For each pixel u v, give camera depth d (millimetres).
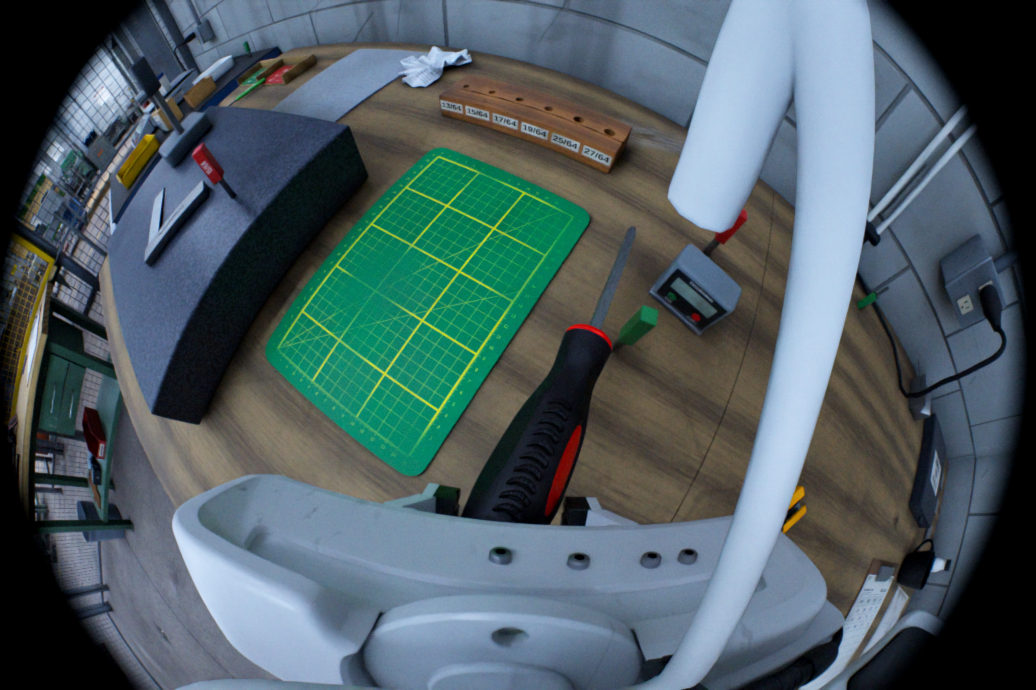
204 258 196
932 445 209
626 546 92
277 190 212
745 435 258
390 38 420
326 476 239
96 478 550
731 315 288
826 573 208
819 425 262
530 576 77
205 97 405
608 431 258
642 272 295
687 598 64
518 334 275
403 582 70
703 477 249
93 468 544
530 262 289
